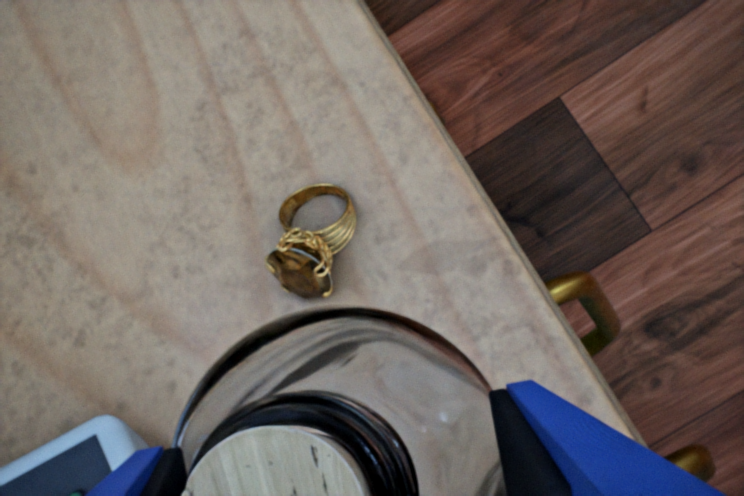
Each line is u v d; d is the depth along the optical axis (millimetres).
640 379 1126
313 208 286
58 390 296
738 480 1074
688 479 71
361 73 291
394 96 286
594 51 1226
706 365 1109
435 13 1299
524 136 1228
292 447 85
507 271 265
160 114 307
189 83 307
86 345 297
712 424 1094
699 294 1128
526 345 260
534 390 109
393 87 287
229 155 297
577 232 1183
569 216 1190
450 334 266
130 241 300
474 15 1283
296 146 292
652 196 1167
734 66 1173
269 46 302
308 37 298
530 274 266
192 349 287
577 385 254
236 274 288
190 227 296
